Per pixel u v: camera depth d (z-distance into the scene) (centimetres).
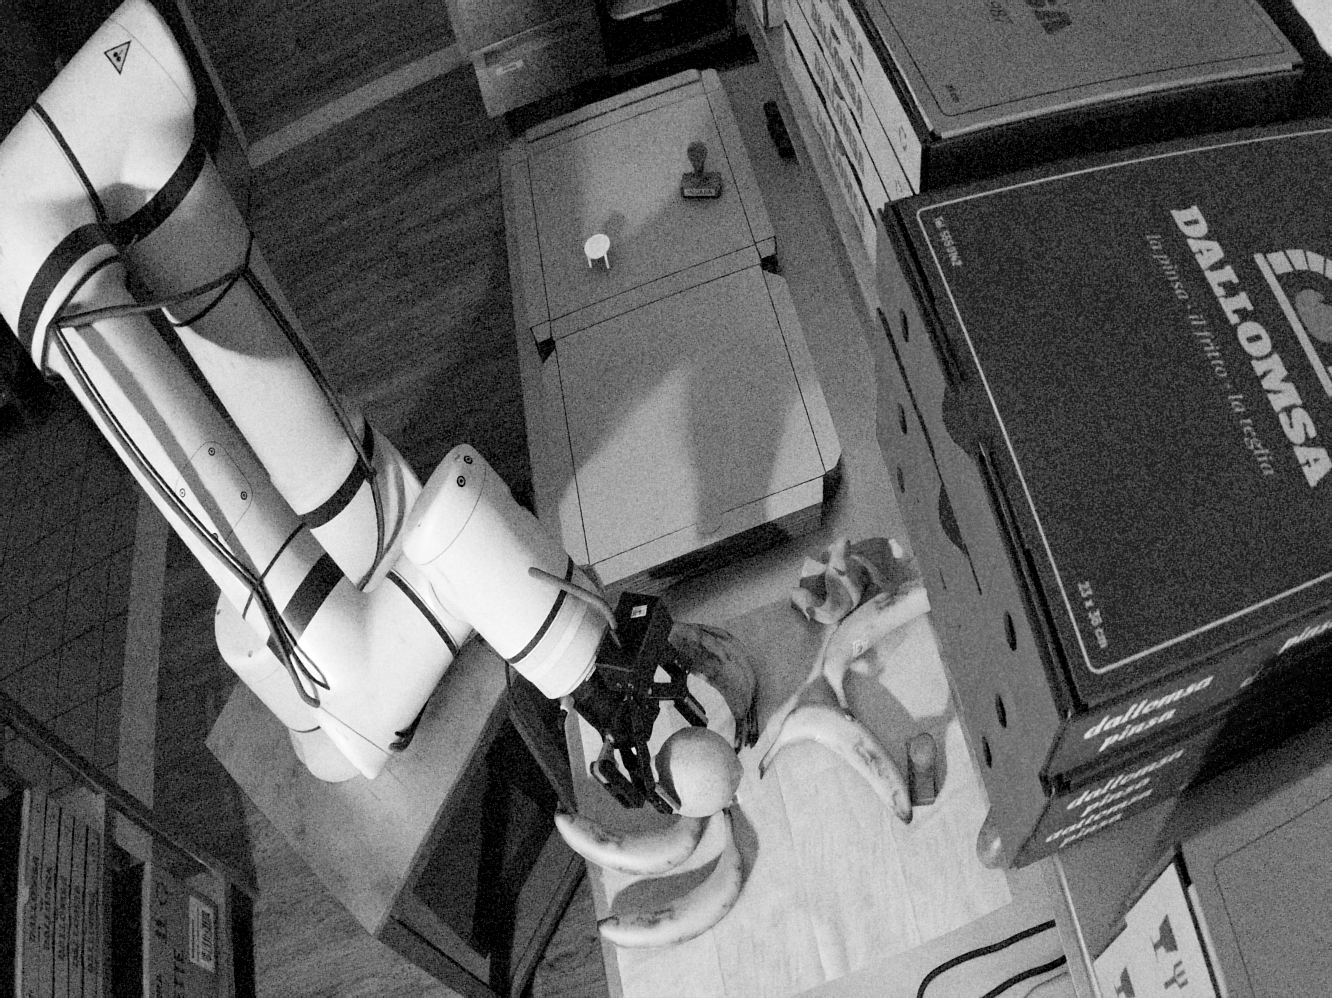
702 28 275.8
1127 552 35.8
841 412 126.3
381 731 84.1
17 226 64.7
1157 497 36.6
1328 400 37.9
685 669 96.7
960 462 39.8
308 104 320.2
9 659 235.8
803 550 118.8
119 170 73.2
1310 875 31.3
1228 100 48.7
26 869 121.5
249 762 135.5
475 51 253.6
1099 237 42.1
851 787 106.9
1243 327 39.7
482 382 252.9
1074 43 48.7
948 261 42.0
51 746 133.1
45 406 277.0
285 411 101.9
